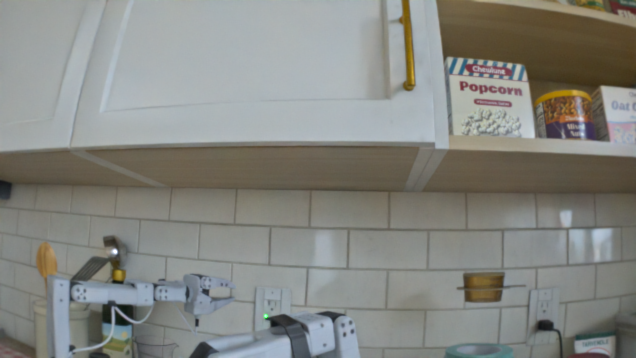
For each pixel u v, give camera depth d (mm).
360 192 770
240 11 530
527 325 667
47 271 637
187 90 516
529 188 677
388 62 476
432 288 714
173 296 567
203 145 501
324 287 744
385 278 731
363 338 714
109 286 495
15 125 555
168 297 560
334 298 737
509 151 455
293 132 473
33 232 868
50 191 882
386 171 597
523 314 675
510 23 573
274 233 778
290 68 500
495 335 676
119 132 511
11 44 618
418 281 721
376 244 746
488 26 593
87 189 863
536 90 756
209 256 787
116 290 495
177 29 541
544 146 446
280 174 651
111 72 542
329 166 582
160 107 509
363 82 482
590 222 686
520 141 452
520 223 712
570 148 440
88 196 859
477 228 724
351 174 629
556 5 511
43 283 835
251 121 484
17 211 891
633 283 641
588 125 490
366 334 714
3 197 876
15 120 568
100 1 577
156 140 499
